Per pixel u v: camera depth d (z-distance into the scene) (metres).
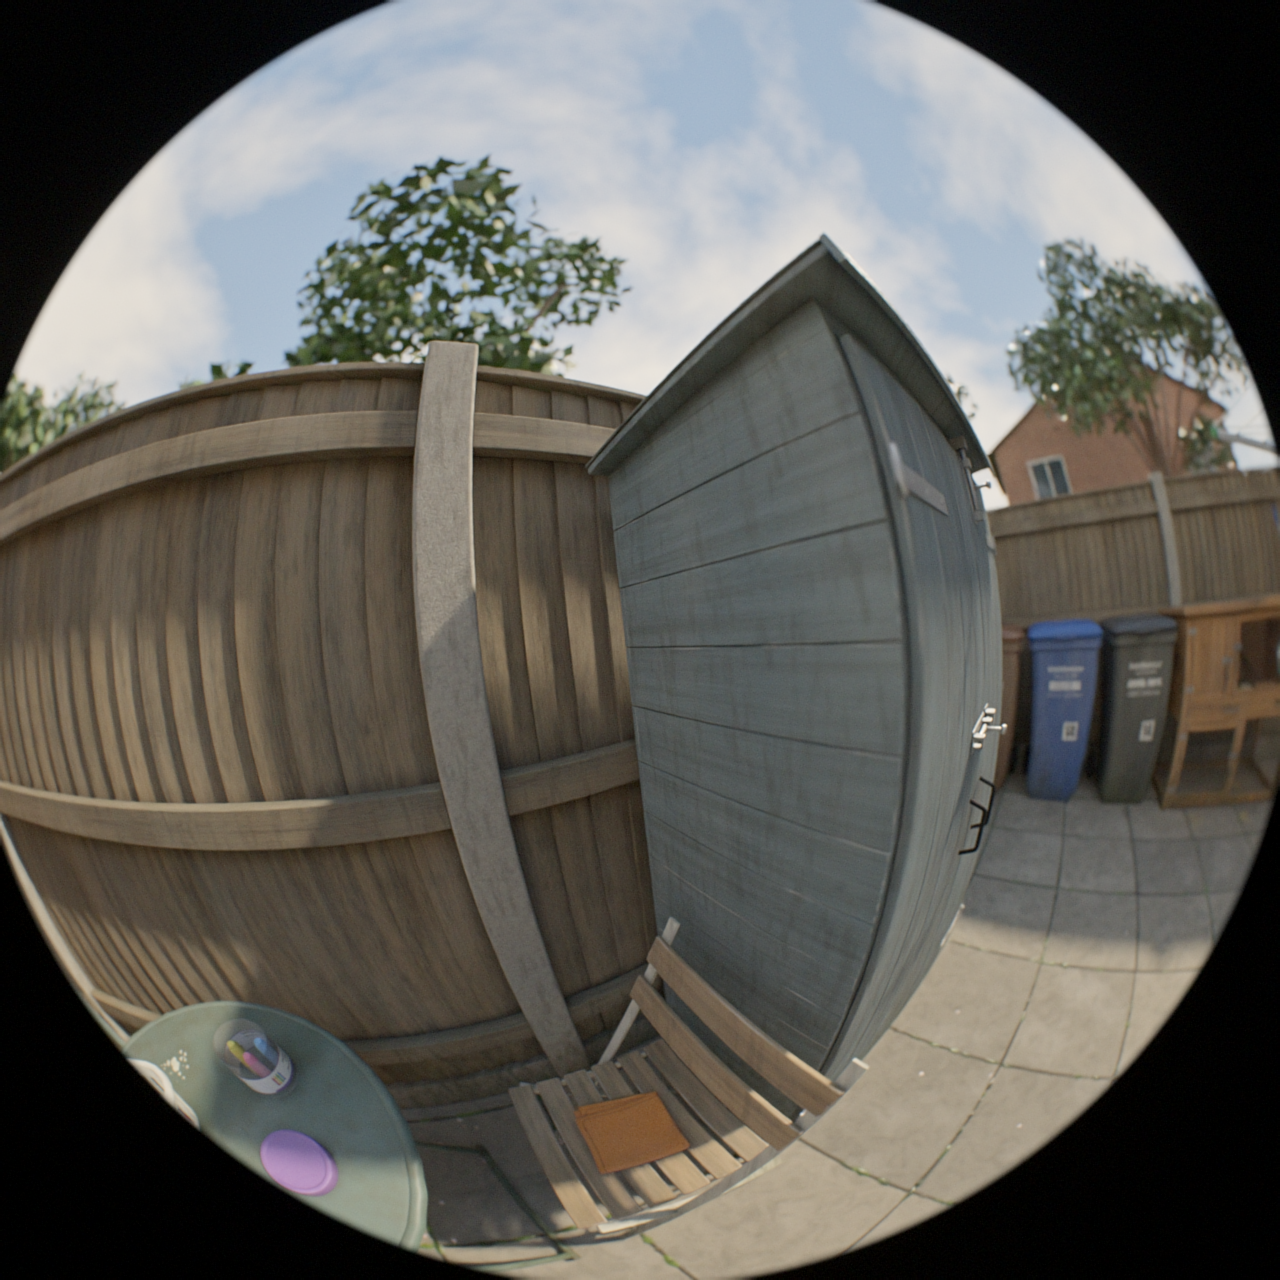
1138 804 0.560
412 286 2.071
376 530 0.535
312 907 0.395
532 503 0.683
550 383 0.692
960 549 0.407
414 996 0.450
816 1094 0.151
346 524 0.509
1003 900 0.753
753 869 0.441
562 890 0.659
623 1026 0.436
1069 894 0.527
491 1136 0.279
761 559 0.410
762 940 0.418
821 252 0.220
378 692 0.524
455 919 0.537
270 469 0.428
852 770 0.322
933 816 0.313
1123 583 0.969
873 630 0.302
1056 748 1.140
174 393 0.259
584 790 0.655
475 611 0.571
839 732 0.337
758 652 0.426
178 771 0.297
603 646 0.746
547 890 0.640
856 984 0.277
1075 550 1.286
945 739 0.321
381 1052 0.332
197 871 0.270
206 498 0.354
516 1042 0.531
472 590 0.570
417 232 1.712
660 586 0.581
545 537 0.696
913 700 0.279
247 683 0.402
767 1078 0.206
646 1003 0.420
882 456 0.281
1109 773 0.794
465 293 2.192
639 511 0.611
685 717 0.562
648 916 0.748
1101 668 1.143
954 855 0.439
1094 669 0.959
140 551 0.268
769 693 0.415
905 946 0.332
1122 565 0.964
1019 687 1.718
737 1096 0.207
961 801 0.413
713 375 0.428
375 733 0.521
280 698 0.438
